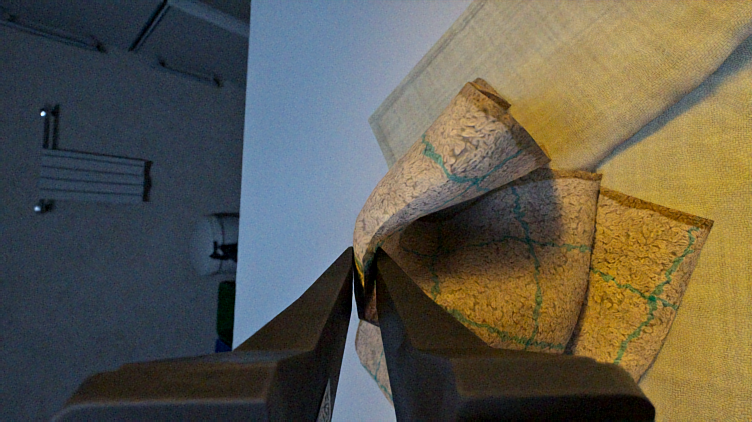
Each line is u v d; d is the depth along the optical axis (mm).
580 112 161
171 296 1649
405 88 255
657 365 147
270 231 388
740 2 123
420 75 245
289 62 376
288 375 55
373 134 278
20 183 1280
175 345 1665
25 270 1293
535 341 135
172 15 1188
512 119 88
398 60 263
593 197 155
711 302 136
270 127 399
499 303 131
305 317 80
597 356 152
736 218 133
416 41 251
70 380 1391
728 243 134
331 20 325
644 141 154
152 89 1578
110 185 1412
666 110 149
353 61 300
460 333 75
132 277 1535
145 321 1574
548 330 136
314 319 79
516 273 140
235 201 1865
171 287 1649
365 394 271
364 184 283
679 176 145
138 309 1554
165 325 1633
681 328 142
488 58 209
